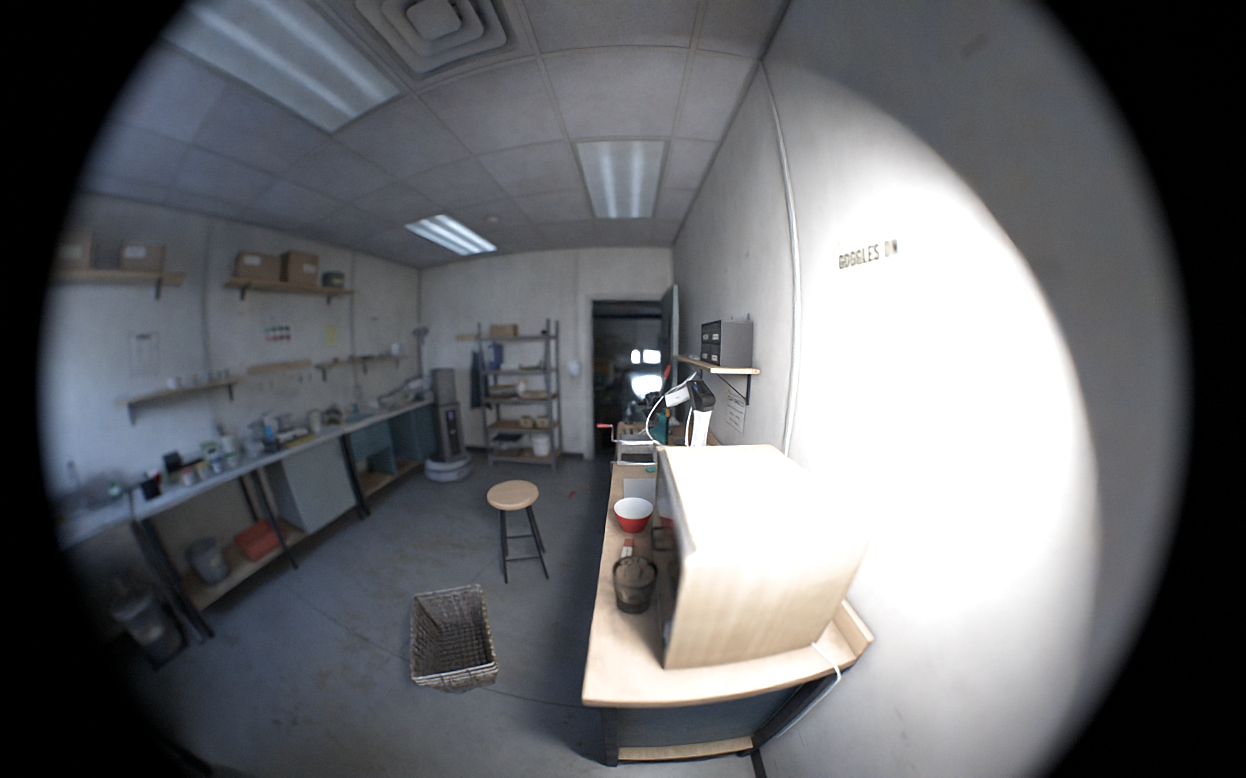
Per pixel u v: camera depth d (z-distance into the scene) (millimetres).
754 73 638
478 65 600
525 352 3454
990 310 179
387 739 397
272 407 1335
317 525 1340
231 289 857
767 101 638
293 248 1358
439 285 3342
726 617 363
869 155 337
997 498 158
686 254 2399
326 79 355
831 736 257
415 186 1386
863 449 480
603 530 2189
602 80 778
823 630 374
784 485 528
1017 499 126
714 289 1639
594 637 489
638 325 15035
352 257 2095
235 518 845
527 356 3462
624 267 3219
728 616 363
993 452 177
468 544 1860
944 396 277
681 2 379
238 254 795
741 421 1248
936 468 282
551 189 1780
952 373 260
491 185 1609
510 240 2793
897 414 387
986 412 195
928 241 269
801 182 612
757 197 916
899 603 282
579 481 3057
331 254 1810
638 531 886
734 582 347
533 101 875
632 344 15179
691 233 2139
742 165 987
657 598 602
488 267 3280
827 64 315
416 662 689
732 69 647
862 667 296
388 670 720
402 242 2284
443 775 346
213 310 735
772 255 881
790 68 447
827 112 401
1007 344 157
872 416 458
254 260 921
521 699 778
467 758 448
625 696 346
